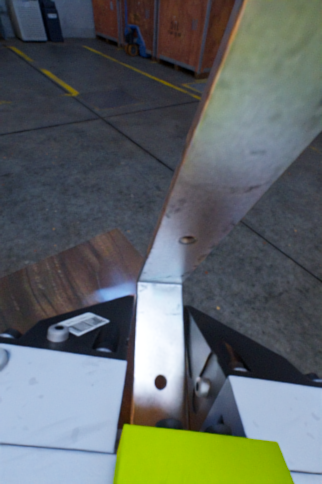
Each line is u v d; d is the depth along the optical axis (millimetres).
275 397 60
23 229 1236
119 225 1314
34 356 56
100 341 75
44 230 1243
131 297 122
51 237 1213
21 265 1082
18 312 180
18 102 2462
